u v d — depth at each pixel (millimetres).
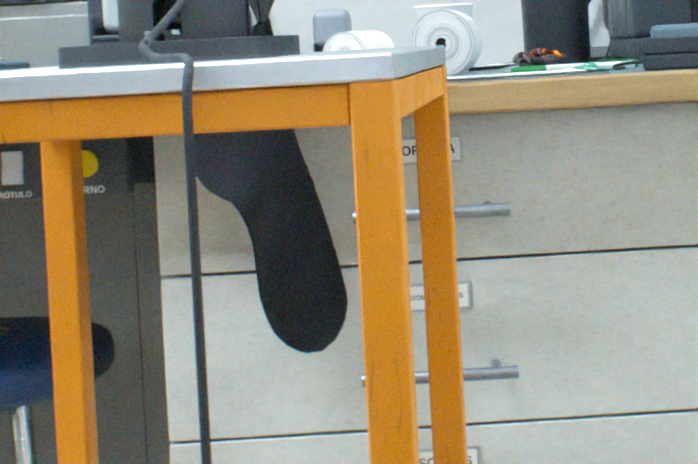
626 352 1409
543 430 1407
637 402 1409
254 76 847
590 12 1953
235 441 1399
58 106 856
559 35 1695
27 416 1455
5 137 859
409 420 842
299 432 1400
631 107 1410
